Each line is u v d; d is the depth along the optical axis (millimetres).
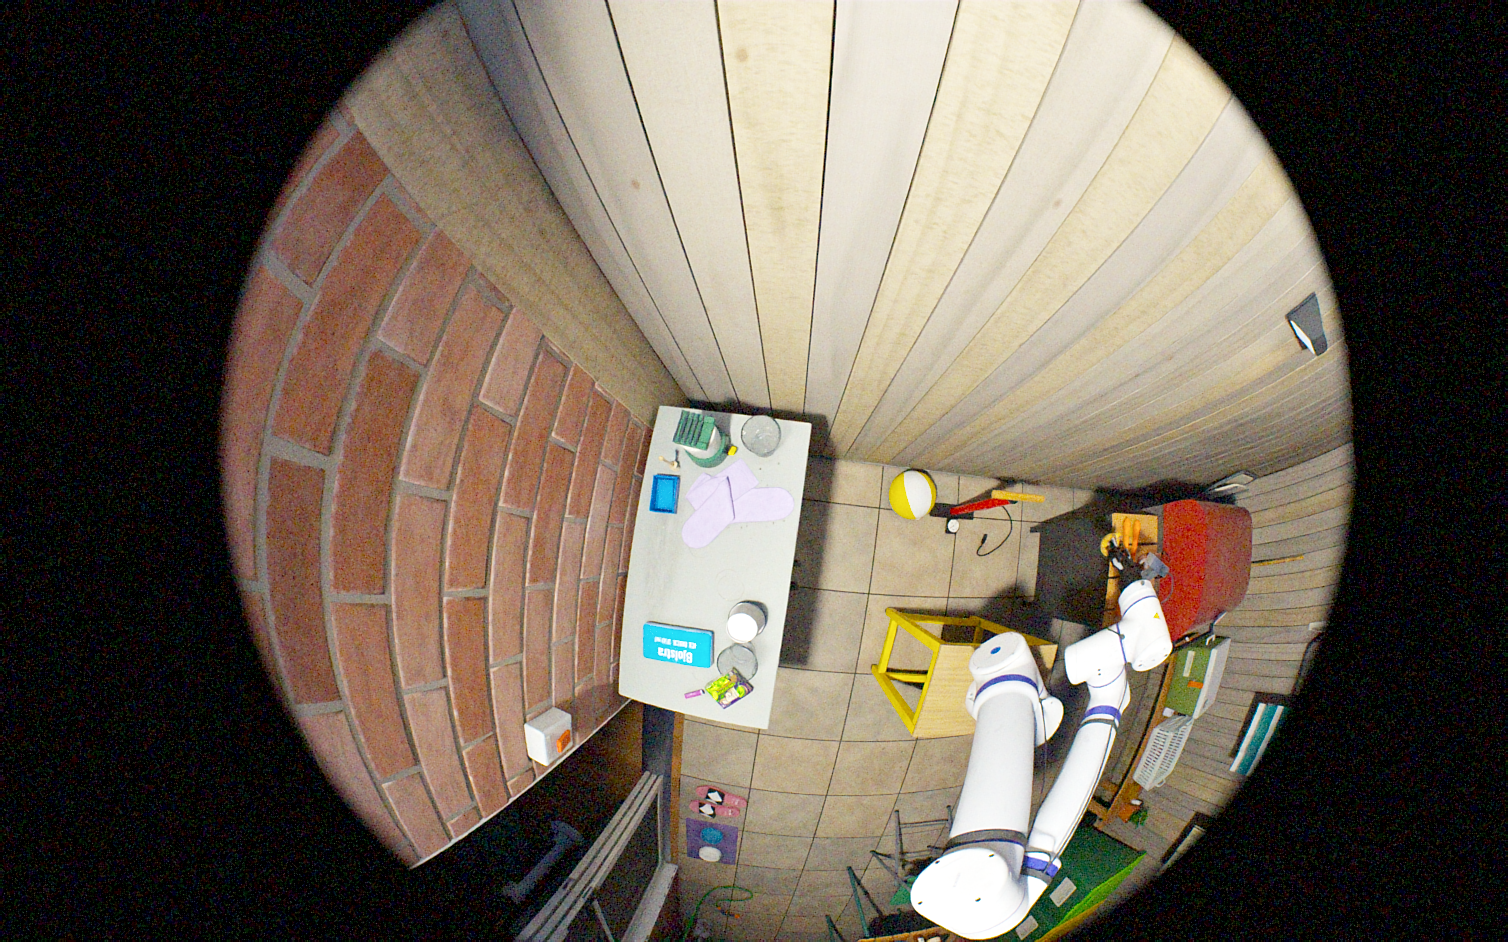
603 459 670
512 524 406
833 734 1364
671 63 188
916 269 461
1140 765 713
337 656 81
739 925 804
